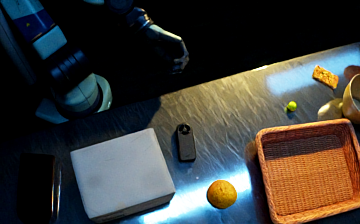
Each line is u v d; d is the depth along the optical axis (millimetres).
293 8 2343
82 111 949
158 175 638
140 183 628
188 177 792
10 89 1865
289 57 2124
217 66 2041
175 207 757
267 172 751
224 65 2048
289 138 836
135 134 672
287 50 2149
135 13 746
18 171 760
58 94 890
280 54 2128
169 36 778
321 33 2258
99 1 726
